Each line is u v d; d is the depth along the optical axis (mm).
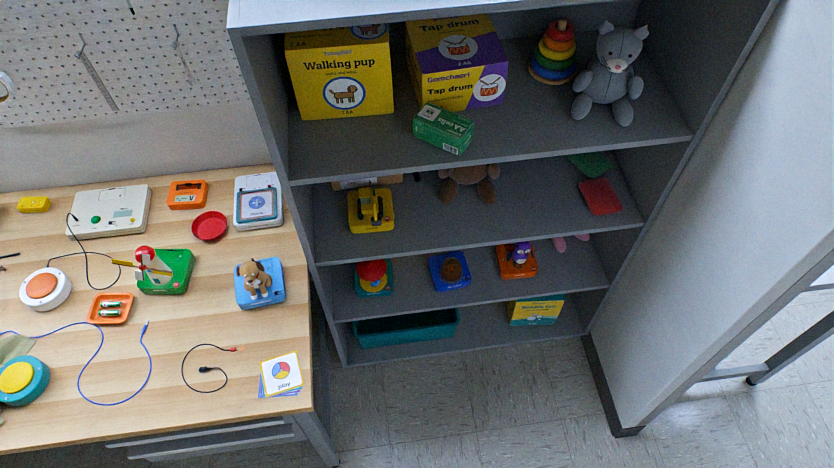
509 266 1772
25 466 1926
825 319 1645
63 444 1243
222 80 1379
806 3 899
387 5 874
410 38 1224
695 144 1236
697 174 1260
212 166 1654
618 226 1484
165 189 1624
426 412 2011
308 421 1444
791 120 961
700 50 1154
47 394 1290
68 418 1259
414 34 1230
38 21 1190
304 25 862
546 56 1268
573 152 1207
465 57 1185
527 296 1756
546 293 1757
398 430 1977
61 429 1246
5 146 1486
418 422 1992
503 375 2084
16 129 1445
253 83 938
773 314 1176
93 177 1624
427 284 1780
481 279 1787
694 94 1193
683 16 1199
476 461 1916
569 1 891
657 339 1548
